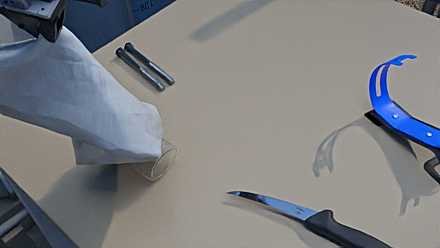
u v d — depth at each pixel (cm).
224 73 83.3
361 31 89.6
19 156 72.6
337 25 91.2
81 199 66.9
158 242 61.9
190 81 82.3
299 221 63.2
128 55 87.7
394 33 88.8
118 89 51.9
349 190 66.1
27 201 88.7
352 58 84.6
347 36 88.8
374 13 93.2
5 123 77.4
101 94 50.3
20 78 48.1
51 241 100.6
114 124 52.3
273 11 95.1
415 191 65.5
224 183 67.7
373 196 65.3
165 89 81.2
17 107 51.5
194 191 67.0
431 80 80.0
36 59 46.8
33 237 153.2
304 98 78.4
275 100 78.4
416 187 66.0
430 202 64.3
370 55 84.9
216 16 94.7
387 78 80.8
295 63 84.3
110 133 52.8
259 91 80.0
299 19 92.9
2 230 127.4
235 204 65.3
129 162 62.3
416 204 64.2
